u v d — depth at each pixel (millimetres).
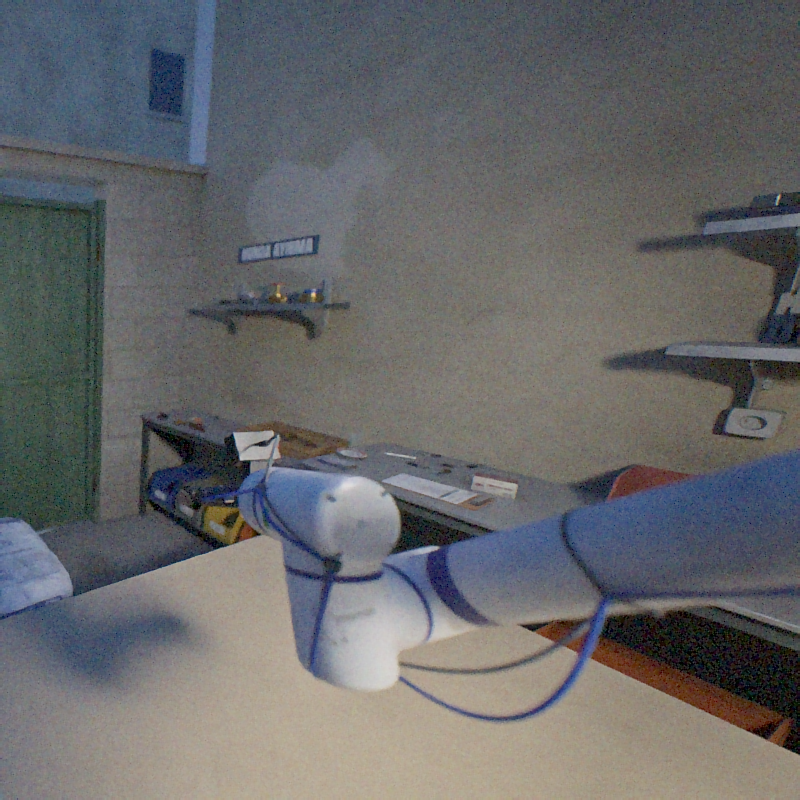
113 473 2956
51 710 842
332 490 465
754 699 1204
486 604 444
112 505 3011
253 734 789
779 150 1094
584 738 772
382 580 474
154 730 799
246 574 1256
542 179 1463
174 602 1143
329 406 2199
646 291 1297
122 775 723
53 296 2552
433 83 1696
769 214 1019
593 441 1420
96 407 2794
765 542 291
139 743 776
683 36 1198
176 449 3154
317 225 2160
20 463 2686
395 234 1863
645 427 1324
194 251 2862
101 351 2725
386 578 500
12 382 2518
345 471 1634
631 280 1319
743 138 1135
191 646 995
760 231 1111
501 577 428
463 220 1657
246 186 2505
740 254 1156
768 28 1091
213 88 2644
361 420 2066
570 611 395
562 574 386
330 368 2174
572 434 1460
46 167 2344
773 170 1104
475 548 459
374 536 461
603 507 376
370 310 1982
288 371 2385
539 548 403
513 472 1602
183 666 940
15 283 2441
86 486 2911
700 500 319
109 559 2561
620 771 717
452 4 1622
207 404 2958
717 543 309
